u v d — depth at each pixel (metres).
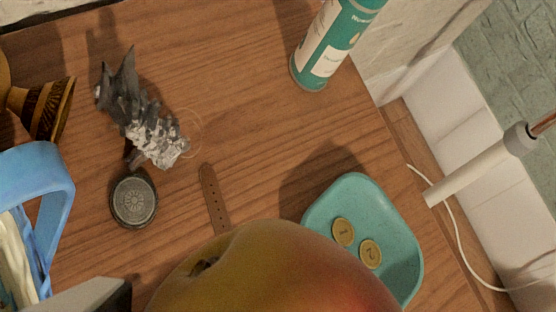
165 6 0.540
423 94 1.633
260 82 0.541
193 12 0.548
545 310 1.460
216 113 0.512
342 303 0.083
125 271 0.432
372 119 0.568
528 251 1.457
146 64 0.509
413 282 0.483
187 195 0.472
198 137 0.497
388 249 0.505
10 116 0.450
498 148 1.054
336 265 0.088
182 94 0.509
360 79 0.583
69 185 0.217
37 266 0.306
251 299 0.082
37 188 0.202
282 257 0.087
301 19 0.589
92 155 0.459
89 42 0.499
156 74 0.508
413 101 1.676
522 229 1.455
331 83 0.569
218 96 0.520
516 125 1.009
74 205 0.439
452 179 1.177
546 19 1.254
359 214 0.511
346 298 0.083
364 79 1.333
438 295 0.513
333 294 0.083
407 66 1.419
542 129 0.970
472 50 1.451
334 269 0.087
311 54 0.517
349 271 0.088
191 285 0.090
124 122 0.452
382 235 0.509
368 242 0.501
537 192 1.392
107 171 0.458
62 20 0.499
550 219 1.374
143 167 0.470
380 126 0.567
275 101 0.538
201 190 0.478
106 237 0.437
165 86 0.506
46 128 0.398
